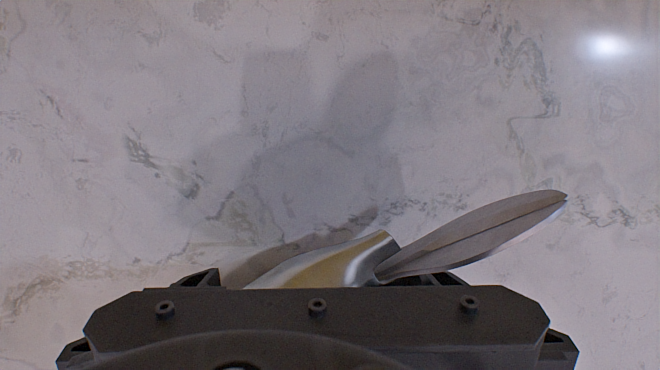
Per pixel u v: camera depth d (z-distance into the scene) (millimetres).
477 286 117
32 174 207
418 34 206
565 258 219
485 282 219
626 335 225
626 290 222
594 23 208
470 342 100
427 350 100
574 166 215
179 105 206
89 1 200
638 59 211
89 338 103
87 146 206
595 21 208
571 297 222
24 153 206
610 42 209
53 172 207
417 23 206
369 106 209
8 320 213
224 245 213
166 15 202
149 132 207
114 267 212
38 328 214
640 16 209
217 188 210
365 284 172
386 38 206
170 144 208
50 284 212
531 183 215
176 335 103
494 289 116
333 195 212
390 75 208
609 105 212
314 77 207
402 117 210
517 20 207
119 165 208
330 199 213
